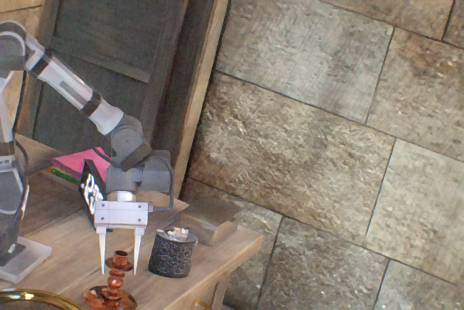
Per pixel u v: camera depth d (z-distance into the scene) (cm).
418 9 375.0
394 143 390.3
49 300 218.2
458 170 381.9
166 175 225.3
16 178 220.3
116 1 393.4
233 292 423.6
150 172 224.9
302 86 396.2
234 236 266.1
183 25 389.6
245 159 410.1
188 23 388.8
